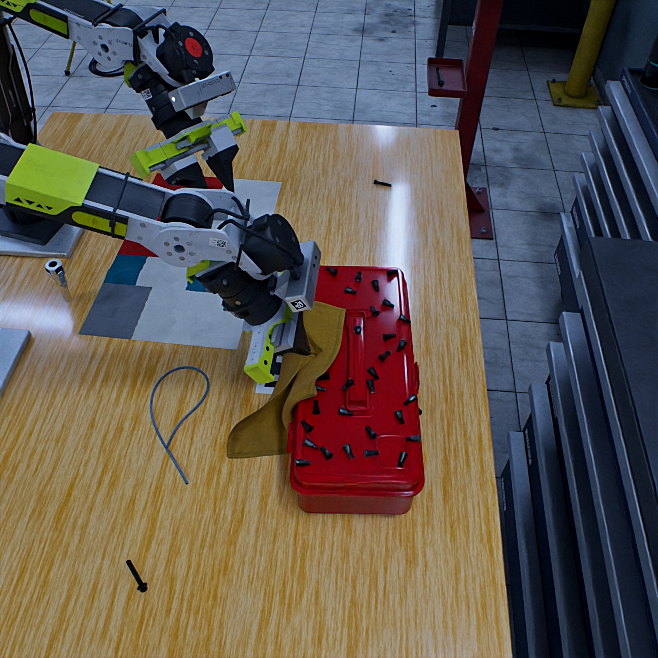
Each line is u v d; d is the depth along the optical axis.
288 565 0.757
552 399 1.279
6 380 0.921
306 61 3.302
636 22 2.712
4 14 3.703
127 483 0.825
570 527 1.120
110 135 1.358
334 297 0.918
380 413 0.789
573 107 3.035
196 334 0.992
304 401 0.798
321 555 0.766
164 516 0.796
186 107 0.760
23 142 1.025
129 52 0.776
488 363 2.004
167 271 1.081
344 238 1.144
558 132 2.885
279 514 0.800
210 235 0.642
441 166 1.292
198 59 0.781
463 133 2.190
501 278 2.257
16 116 0.987
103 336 0.988
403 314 0.896
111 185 0.653
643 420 0.816
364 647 0.697
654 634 0.779
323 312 0.880
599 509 0.912
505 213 2.494
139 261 1.099
